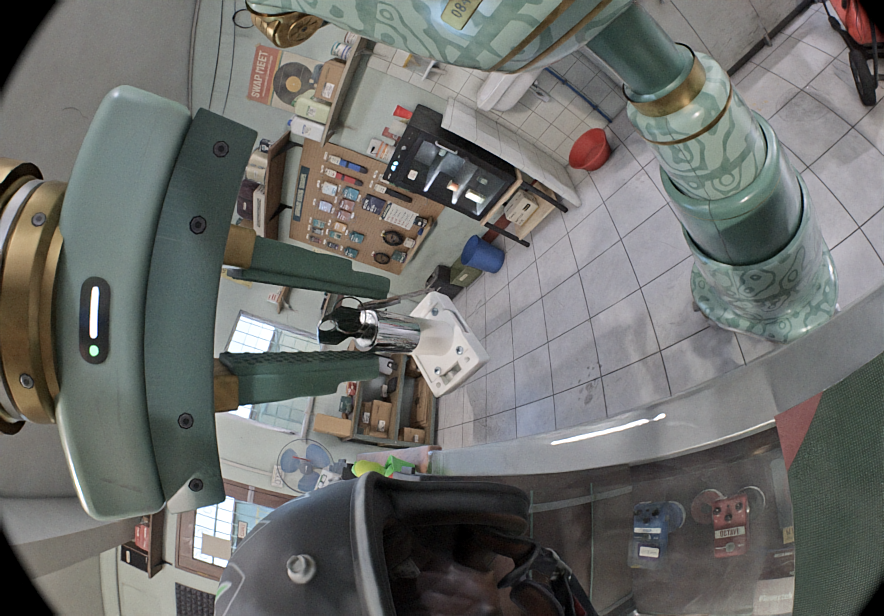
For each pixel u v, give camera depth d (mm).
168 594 785
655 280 1071
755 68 579
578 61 1225
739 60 626
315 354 116
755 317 462
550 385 1464
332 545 89
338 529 99
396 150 1447
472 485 215
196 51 936
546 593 152
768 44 458
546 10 142
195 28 789
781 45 401
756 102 621
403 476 375
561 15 145
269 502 1738
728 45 568
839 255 371
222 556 1285
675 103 238
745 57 597
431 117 1483
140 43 490
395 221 2385
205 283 56
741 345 675
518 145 1591
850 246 330
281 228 2448
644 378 999
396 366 2522
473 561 229
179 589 873
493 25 170
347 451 2296
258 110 1454
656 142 303
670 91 228
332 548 88
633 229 1239
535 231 2015
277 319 2505
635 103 281
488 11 156
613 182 1422
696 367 812
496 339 2064
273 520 111
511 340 1901
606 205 1440
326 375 108
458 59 244
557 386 1418
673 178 361
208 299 57
